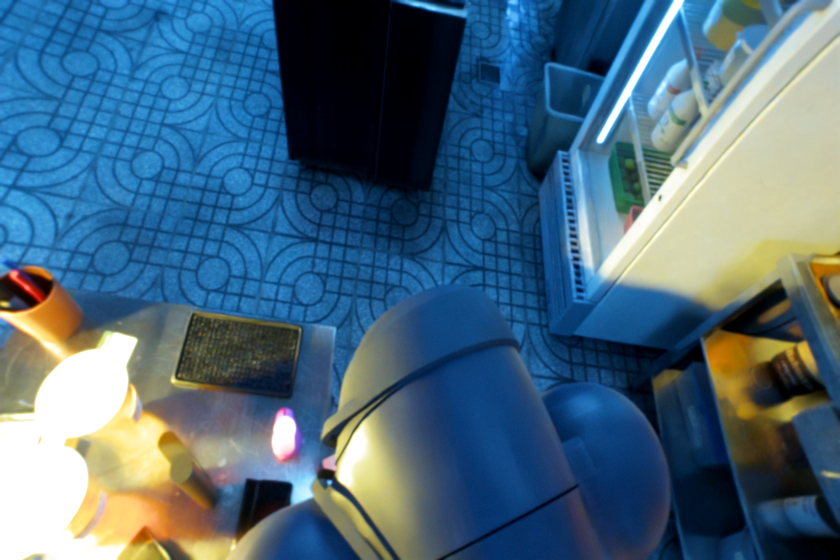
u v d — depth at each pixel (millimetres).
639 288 1745
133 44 2373
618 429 278
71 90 2198
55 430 652
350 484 238
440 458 210
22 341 846
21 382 821
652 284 1720
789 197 1364
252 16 2604
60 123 2118
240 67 2438
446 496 205
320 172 2256
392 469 220
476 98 2650
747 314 2038
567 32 2597
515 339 255
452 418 215
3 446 778
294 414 868
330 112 1919
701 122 1213
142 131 2176
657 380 1911
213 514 782
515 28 2966
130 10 2459
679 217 1445
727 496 1764
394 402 228
